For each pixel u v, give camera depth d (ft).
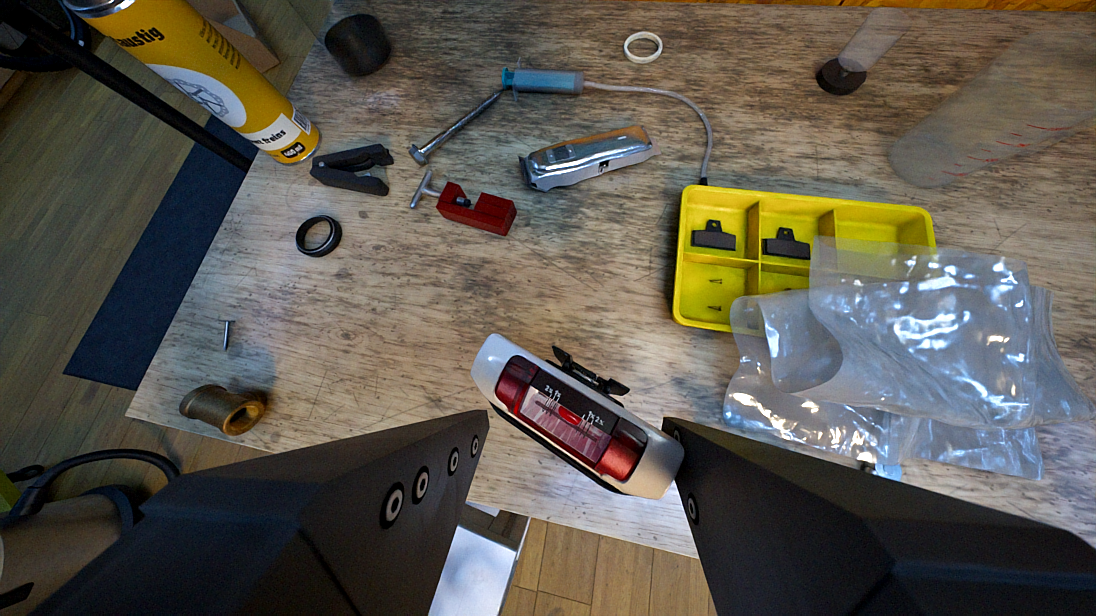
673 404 0.834
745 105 1.079
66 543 3.003
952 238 0.892
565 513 0.785
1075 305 0.817
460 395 0.889
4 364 4.447
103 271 4.752
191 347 1.005
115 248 4.855
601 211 1.013
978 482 0.730
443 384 0.902
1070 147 0.937
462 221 1.020
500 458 0.834
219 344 0.999
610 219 1.003
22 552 2.770
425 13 1.355
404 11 1.371
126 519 3.414
